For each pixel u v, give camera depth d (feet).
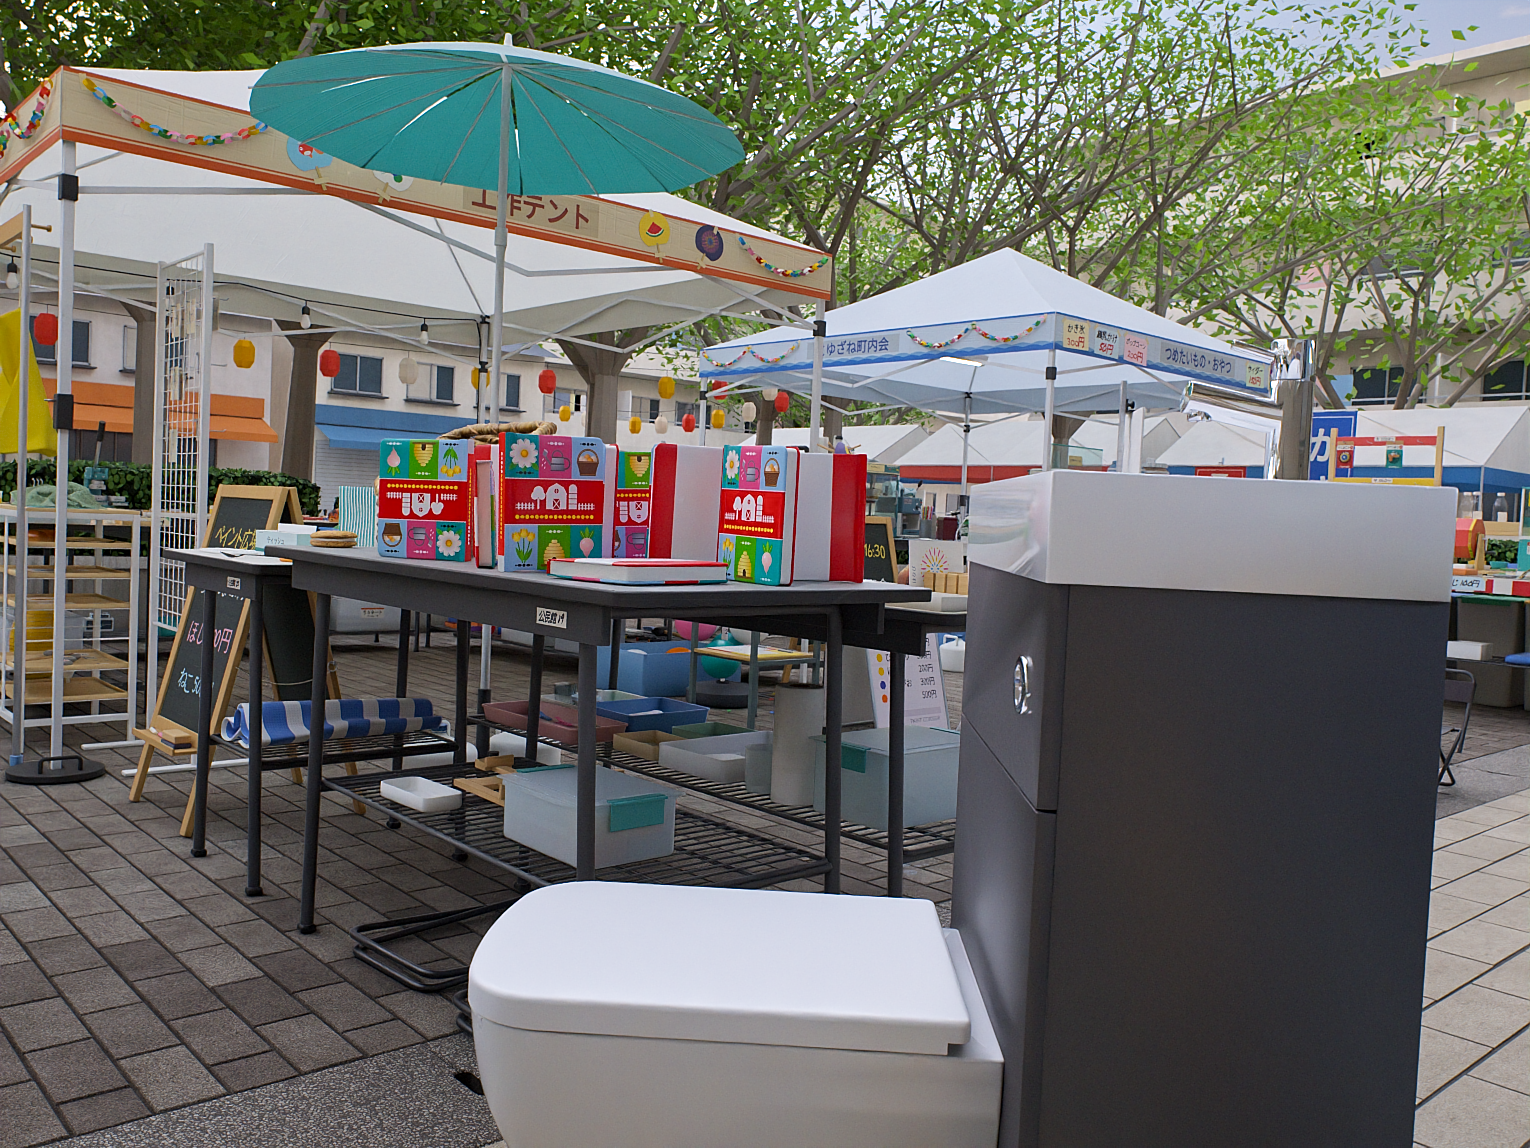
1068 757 3.194
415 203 13.706
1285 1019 3.201
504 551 6.064
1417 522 3.128
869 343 25.191
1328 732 3.167
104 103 11.601
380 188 13.429
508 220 14.482
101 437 19.725
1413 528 3.129
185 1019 6.507
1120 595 3.172
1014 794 3.544
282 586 10.963
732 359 28.355
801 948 4.010
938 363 33.314
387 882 8.997
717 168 12.513
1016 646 3.626
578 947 3.927
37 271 19.878
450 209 13.988
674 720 10.211
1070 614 3.179
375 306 23.776
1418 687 3.155
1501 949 8.605
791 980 3.730
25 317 11.920
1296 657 3.163
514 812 6.580
